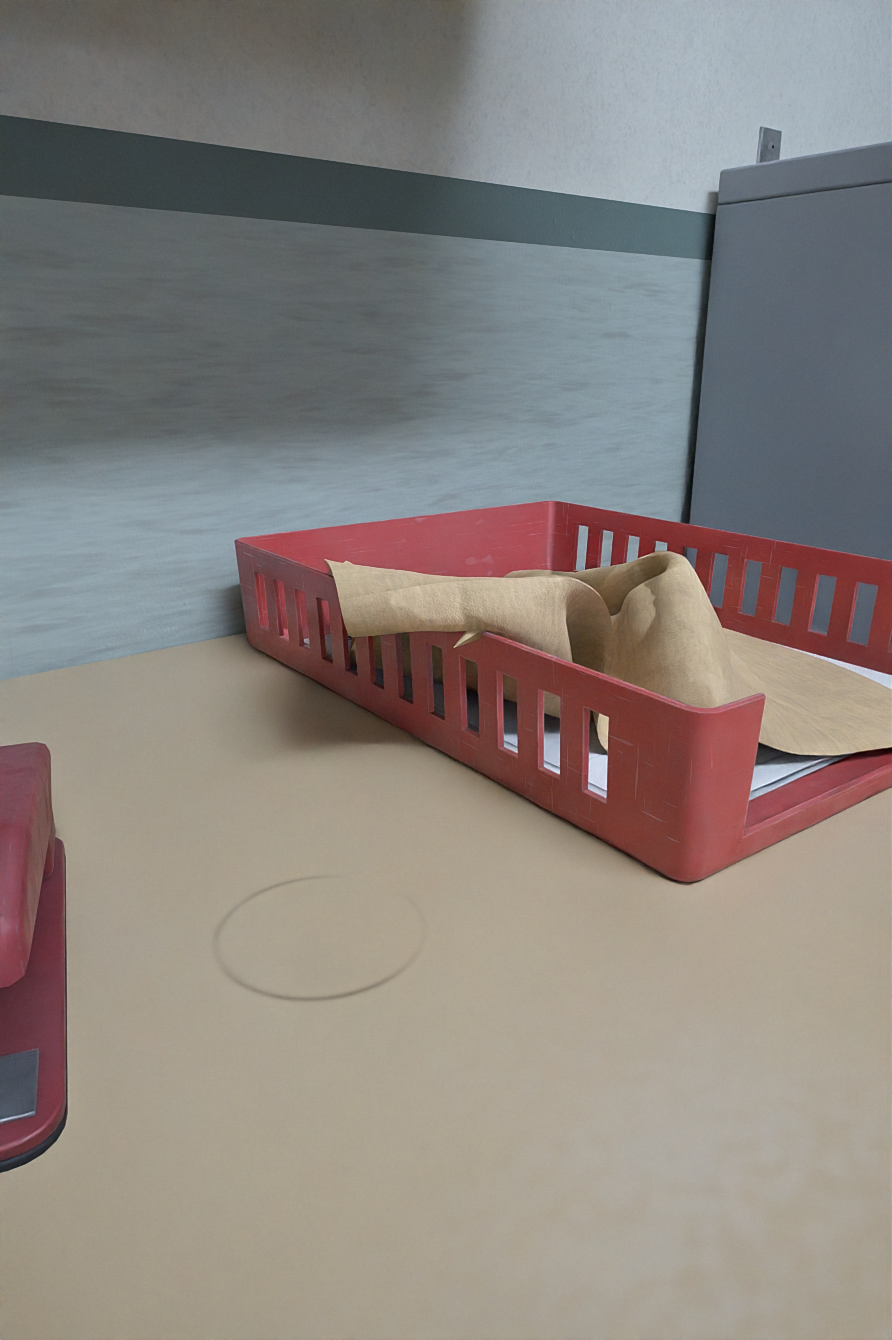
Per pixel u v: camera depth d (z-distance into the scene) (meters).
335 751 0.417
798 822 0.340
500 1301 0.176
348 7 0.539
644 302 0.749
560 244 0.680
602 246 0.706
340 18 0.537
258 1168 0.205
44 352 0.486
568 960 0.275
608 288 0.721
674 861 0.310
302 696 0.483
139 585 0.549
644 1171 0.204
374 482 0.633
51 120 0.461
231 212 0.527
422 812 0.362
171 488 0.546
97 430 0.512
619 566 0.461
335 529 0.583
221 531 0.573
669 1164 0.206
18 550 0.503
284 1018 0.251
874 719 0.420
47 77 0.455
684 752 0.294
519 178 0.643
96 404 0.508
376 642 0.451
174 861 0.327
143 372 0.520
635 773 0.315
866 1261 0.184
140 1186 0.200
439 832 0.347
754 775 0.375
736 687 0.381
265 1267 0.183
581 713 0.330
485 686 0.373
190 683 0.502
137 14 0.472
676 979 0.266
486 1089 0.227
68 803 0.369
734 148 0.768
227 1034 0.245
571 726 0.336
